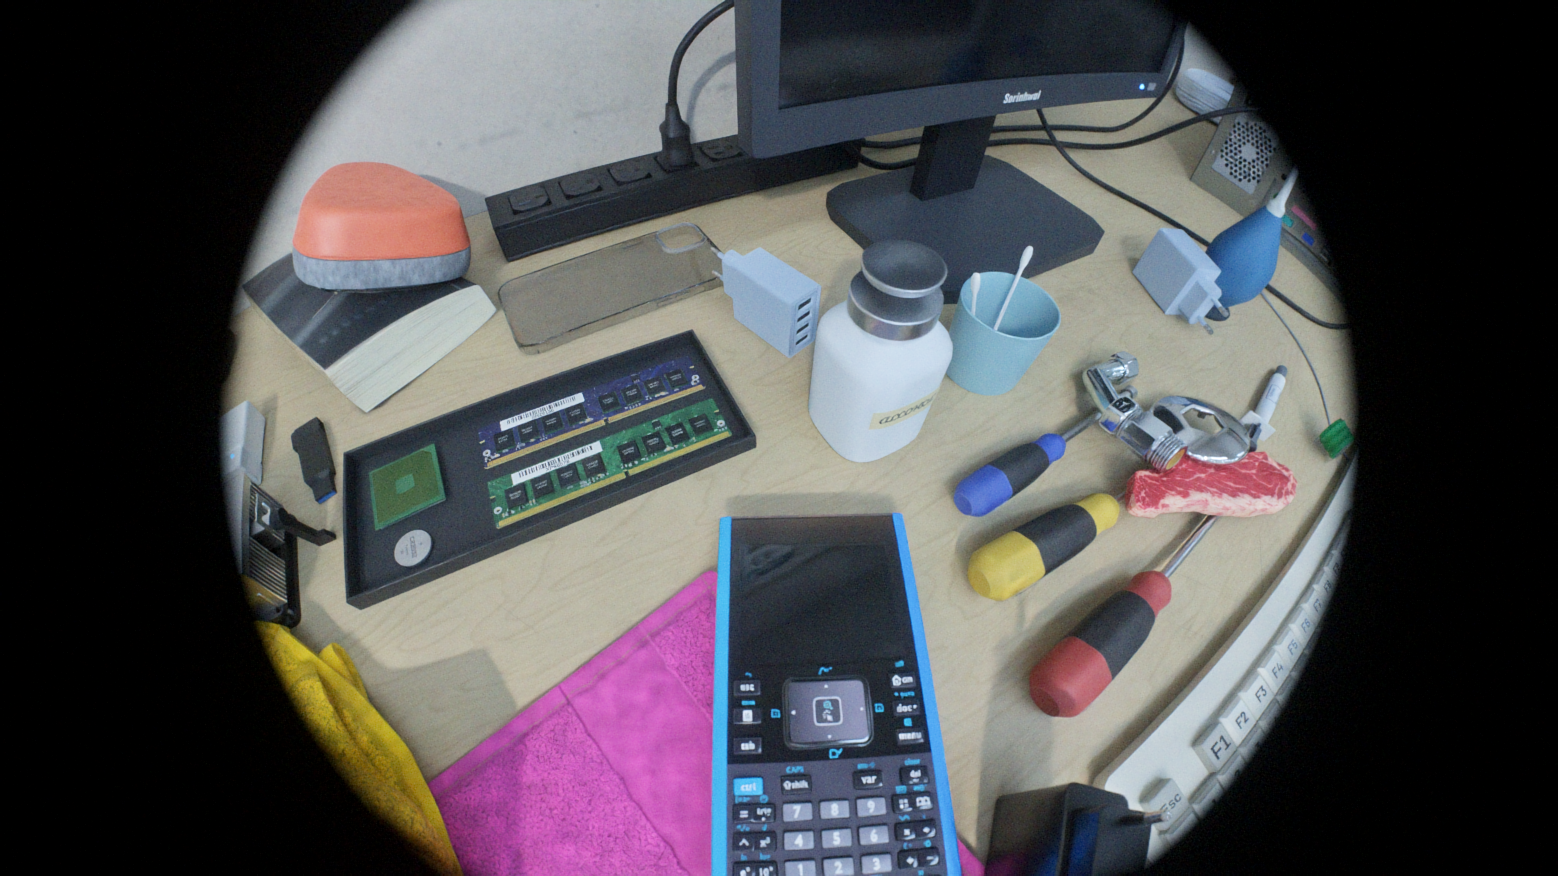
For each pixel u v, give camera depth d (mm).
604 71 390
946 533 256
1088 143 568
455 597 224
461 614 220
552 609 225
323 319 270
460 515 248
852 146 429
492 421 284
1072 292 381
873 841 159
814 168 457
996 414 304
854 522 234
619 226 402
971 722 203
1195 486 253
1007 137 556
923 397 245
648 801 178
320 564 227
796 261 388
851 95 273
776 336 318
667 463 272
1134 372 310
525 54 350
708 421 286
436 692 199
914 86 289
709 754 189
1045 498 270
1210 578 243
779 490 267
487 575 232
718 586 215
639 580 235
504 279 364
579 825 171
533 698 201
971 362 294
